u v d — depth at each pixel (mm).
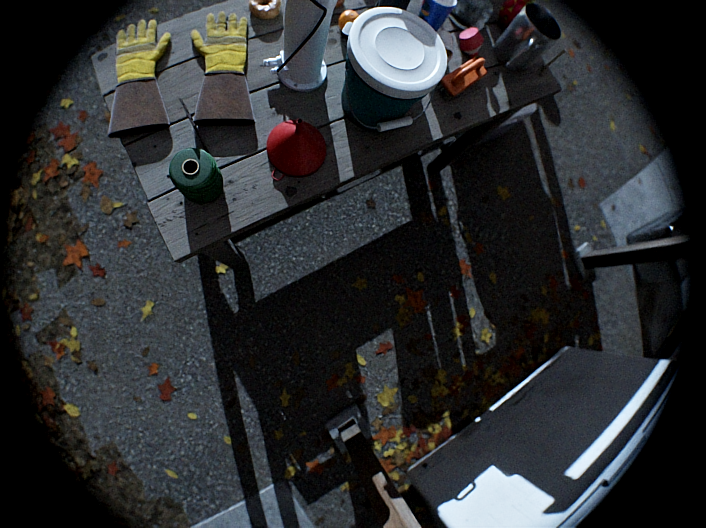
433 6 722
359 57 551
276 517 1334
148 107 629
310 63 654
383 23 574
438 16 747
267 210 686
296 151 658
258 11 703
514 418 1404
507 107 858
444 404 1566
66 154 1294
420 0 838
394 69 567
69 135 1306
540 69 906
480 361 1634
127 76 628
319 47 616
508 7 820
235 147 685
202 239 652
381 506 823
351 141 744
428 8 736
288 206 697
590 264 1771
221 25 689
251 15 723
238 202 675
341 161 734
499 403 1572
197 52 686
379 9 572
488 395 1624
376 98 607
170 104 663
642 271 1919
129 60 632
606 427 1040
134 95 625
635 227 2016
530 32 729
